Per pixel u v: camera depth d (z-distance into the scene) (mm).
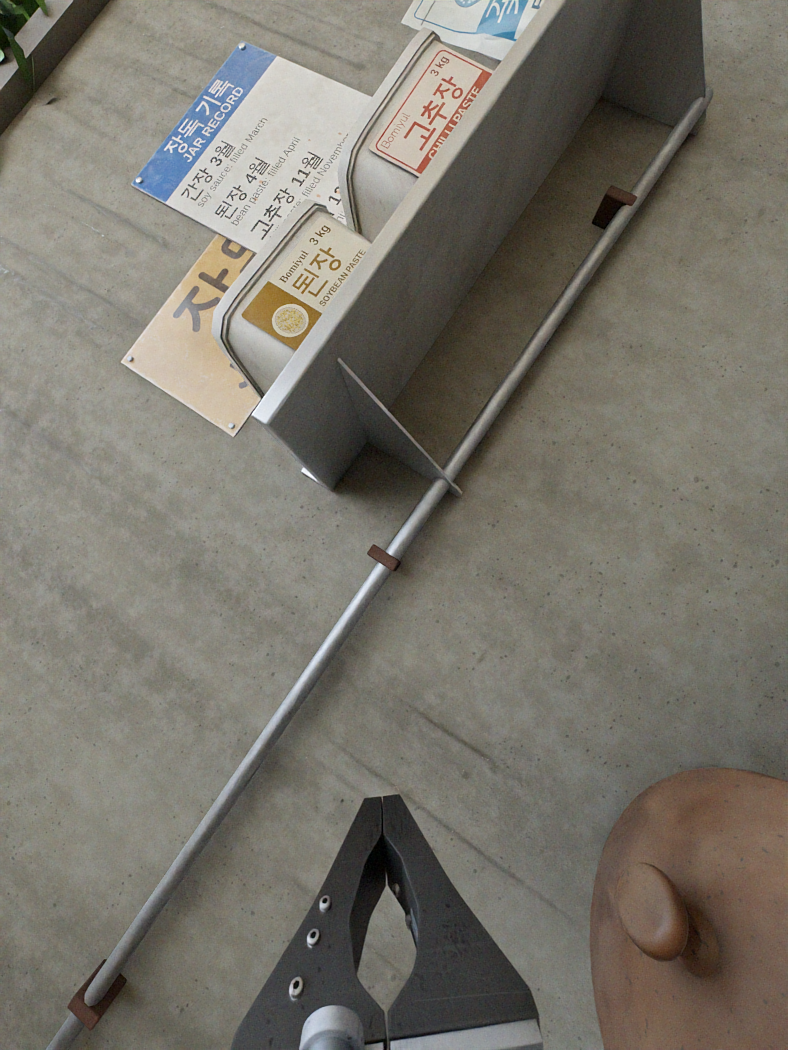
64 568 521
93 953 451
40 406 559
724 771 245
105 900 458
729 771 242
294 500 504
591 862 417
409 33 589
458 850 431
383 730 455
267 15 620
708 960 178
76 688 497
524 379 498
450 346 513
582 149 535
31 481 544
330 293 341
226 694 478
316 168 563
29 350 574
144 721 483
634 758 427
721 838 209
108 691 492
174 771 471
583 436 481
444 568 475
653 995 192
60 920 460
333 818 447
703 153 518
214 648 487
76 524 528
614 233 472
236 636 487
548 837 424
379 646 469
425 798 441
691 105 489
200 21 631
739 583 442
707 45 539
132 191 597
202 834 421
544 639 453
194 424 532
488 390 500
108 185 603
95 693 494
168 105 613
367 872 132
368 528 490
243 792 461
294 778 457
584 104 496
